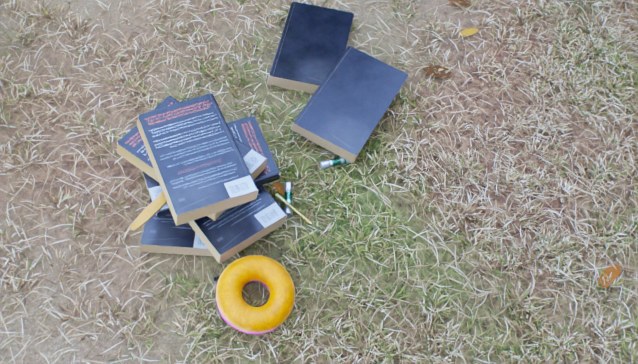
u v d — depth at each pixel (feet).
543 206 3.700
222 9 4.299
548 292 3.445
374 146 3.799
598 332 3.352
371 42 4.230
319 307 3.335
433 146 3.833
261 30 4.194
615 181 3.788
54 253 3.399
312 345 3.208
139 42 4.123
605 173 3.789
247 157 3.382
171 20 4.172
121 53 4.072
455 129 3.928
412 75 4.114
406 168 3.736
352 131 3.696
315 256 3.472
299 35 4.098
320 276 3.393
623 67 4.244
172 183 3.193
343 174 3.692
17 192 3.538
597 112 4.051
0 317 3.189
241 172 3.239
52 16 4.164
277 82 3.949
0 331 3.186
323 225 3.530
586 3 4.512
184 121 3.379
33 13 4.150
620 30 4.404
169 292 3.303
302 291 3.372
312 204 3.592
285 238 3.477
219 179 3.212
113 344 3.186
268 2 4.295
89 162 3.677
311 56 4.017
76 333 3.202
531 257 3.500
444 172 3.736
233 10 4.256
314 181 3.676
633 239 3.575
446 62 4.141
